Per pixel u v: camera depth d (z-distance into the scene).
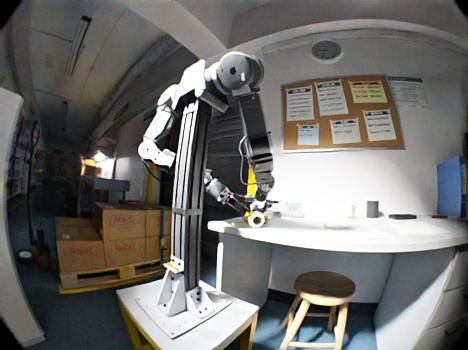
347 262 0.783
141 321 0.272
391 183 0.758
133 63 2.356
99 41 1.553
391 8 0.527
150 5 0.807
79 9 0.739
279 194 1.165
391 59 0.741
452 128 0.453
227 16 1.456
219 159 1.961
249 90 0.386
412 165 0.678
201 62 0.424
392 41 0.705
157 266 1.376
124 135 3.092
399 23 0.542
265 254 0.954
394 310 0.377
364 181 0.863
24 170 2.012
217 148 2.014
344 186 0.932
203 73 0.410
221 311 0.389
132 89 3.035
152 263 1.430
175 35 1.235
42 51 0.968
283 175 1.168
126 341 0.416
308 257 0.921
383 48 0.769
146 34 1.735
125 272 1.023
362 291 0.724
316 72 1.104
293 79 1.209
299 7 1.071
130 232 1.128
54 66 1.551
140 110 2.662
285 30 1.137
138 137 2.591
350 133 0.929
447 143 0.494
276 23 1.195
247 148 0.462
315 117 1.073
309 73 1.136
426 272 0.265
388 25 0.641
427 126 0.605
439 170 0.507
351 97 0.935
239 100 0.405
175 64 2.047
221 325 0.325
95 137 5.088
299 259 0.949
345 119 0.954
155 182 2.243
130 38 1.730
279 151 1.208
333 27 0.954
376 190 0.811
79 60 1.777
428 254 0.292
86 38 1.357
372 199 0.819
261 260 0.902
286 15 1.144
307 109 1.110
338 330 0.409
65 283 0.558
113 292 0.789
